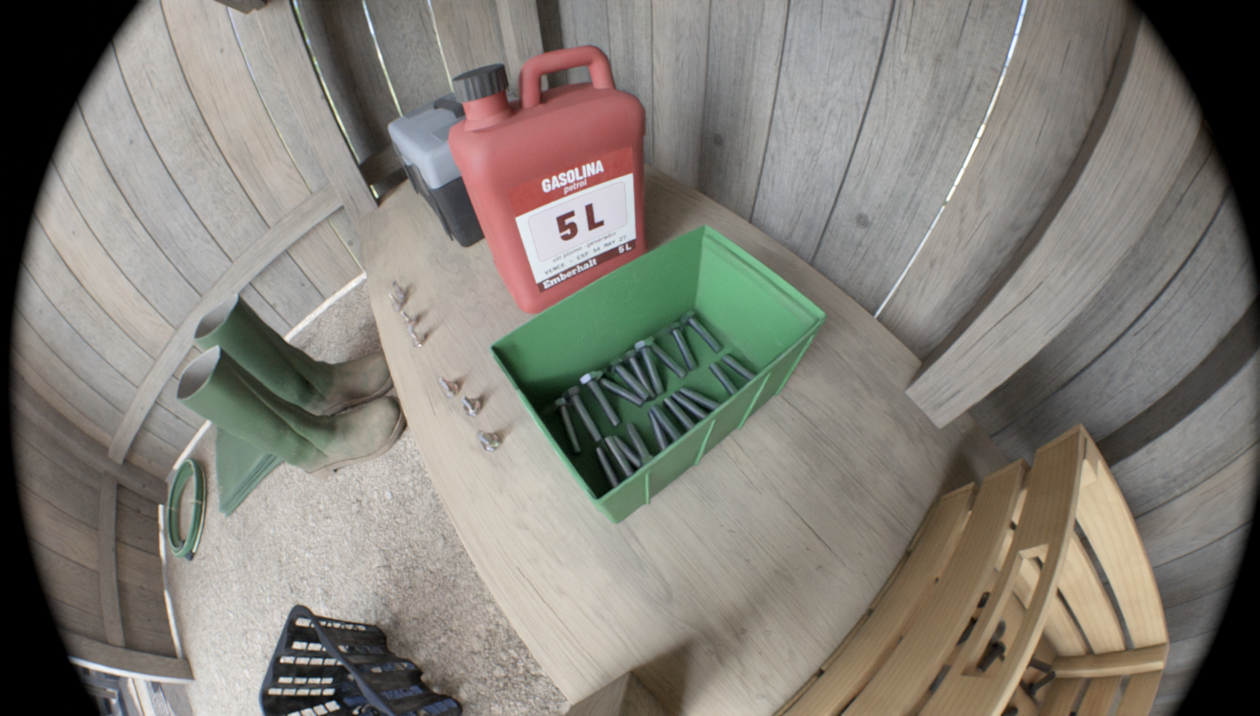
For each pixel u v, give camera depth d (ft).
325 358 2.329
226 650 1.010
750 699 0.758
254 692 0.914
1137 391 0.433
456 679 1.303
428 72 1.829
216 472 1.659
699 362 1.295
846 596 0.885
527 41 1.827
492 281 1.565
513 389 1.280
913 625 0.584
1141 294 0.330
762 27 1.072
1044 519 0.392
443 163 1.268
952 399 1.019
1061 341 0.770
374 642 1.235
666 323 1.358
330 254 2.345
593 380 1.172
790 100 1.284
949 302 1.236
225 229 1.384
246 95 0.869
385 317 1.504
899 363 1.286
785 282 0.952
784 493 1.066
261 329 1.318
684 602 0.922
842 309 1.428
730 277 1.136
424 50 1.655
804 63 1.081
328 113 1.320
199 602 1.132
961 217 0.973
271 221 1.711
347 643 1.028
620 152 1.040
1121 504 0.283
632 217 1.300
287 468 1.850
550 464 1.140
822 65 1.025
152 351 1.141
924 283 1.309
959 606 0.486
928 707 0.329
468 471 1.130
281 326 2.332
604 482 1.095
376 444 1.849
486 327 1.429
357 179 1.826
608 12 1.584
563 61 0.813
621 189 1.167
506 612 0.908
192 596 1.131
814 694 0.667
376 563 1.586
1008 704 0.439
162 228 0.828
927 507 0.991
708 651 0.845
